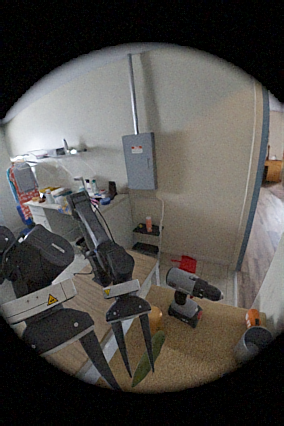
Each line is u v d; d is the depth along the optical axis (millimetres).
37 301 163
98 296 655
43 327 183
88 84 1623
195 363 425
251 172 1325
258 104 1063
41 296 168
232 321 533
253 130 1222
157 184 1851
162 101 1422
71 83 1694
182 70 1221
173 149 1597
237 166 1413
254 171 1310
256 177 1324
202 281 471
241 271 1823
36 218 2352
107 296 354
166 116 1475
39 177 2822
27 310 152
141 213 2159
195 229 1913
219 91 1192
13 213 3300
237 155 1371
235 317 545
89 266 832
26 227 3525
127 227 2161
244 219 1538
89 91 1661
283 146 4550
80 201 562
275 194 3990
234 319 539
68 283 193
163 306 629
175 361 439
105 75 1502
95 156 2052
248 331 413
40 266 189
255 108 1105
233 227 1696
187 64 1177
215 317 559
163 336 395
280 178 5028
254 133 1180
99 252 463
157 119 1523
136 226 2127
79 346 466
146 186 1819
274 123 4369
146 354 340
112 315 369
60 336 186
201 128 1398
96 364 186
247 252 2111
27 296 160
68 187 2544
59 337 185
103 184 2213
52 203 2038
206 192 1654
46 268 192
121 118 1669
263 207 3342
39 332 176
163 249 2277
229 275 1795
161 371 415
